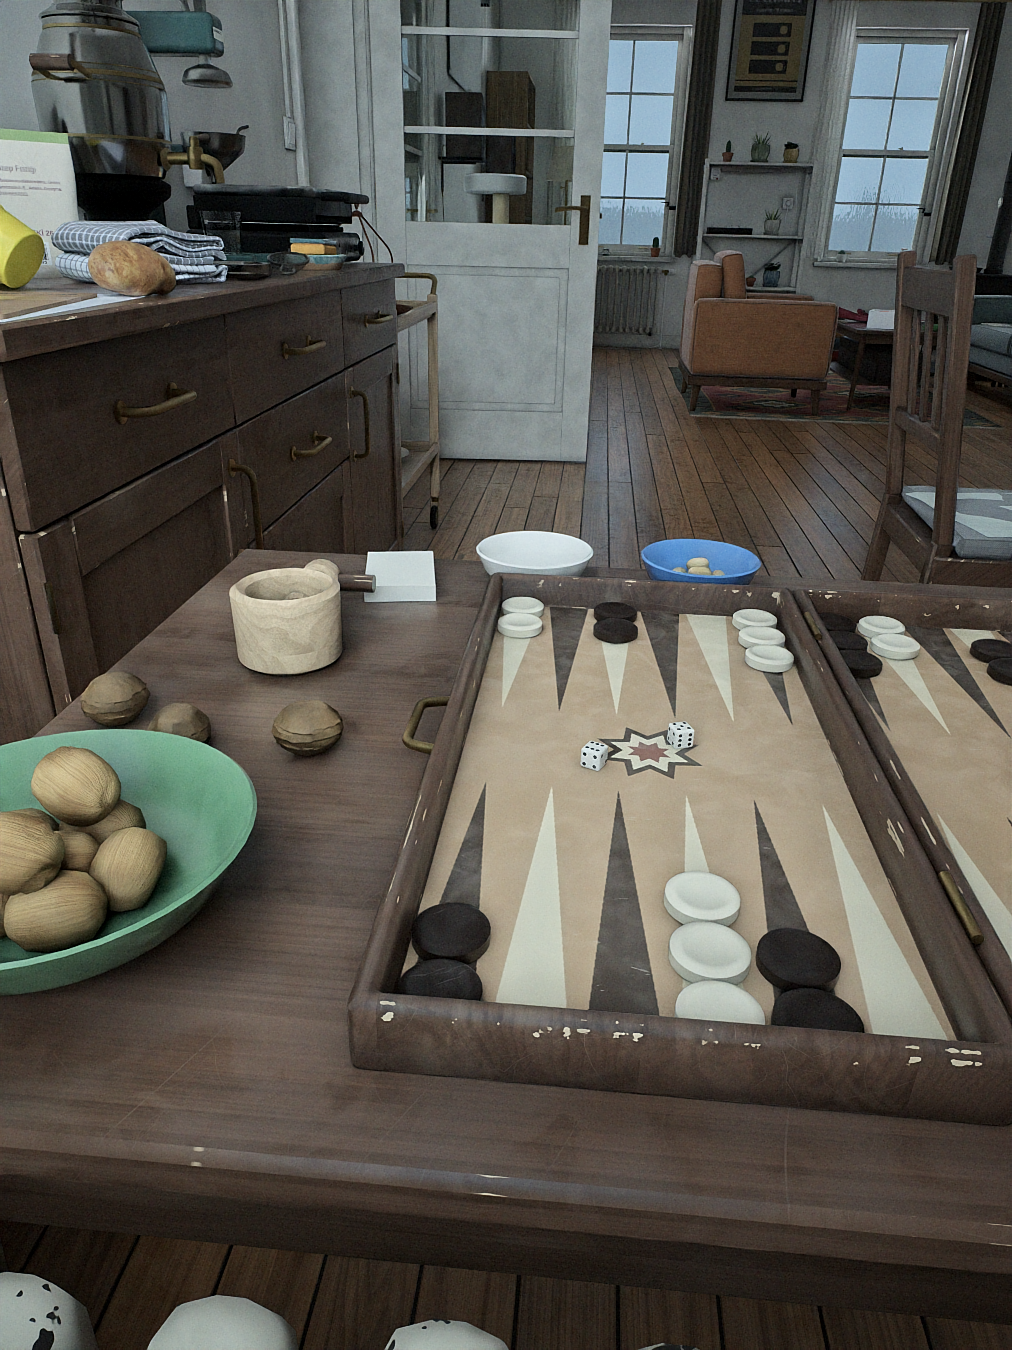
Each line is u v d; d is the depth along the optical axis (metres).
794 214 7.855
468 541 3.069
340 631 0.644
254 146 2.479
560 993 0.361
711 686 0.609
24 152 1.259
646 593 0.721
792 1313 0.890
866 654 0.643
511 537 0.824
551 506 3.483
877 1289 0.372
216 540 1.247
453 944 0.372
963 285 1.436
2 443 0.789
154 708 0.581
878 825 0.450
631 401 5.702
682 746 0.534
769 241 7.960
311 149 3.676
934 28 7.231
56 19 1.283
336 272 1.682
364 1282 0.907
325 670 0.636
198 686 0.610
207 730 0.521
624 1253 0.376
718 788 0.497
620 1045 0.319
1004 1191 0.299
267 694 0.602
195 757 0.452
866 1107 0.321
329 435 1.727
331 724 0.523
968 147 7.449
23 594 0.848
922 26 7.219
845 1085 0.317
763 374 5.271
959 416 1.519
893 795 0.451
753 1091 0.323
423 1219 0.378
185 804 0.449
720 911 0.394
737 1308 0.893
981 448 4.660
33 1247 0.932
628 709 0.577
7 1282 0.250
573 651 0.655
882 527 1.957
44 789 0.396
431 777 0.456
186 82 1.572
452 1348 0.236
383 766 0.525
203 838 0.430
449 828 0.458
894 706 0.590
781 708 0.583
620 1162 0.305
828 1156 0.309
